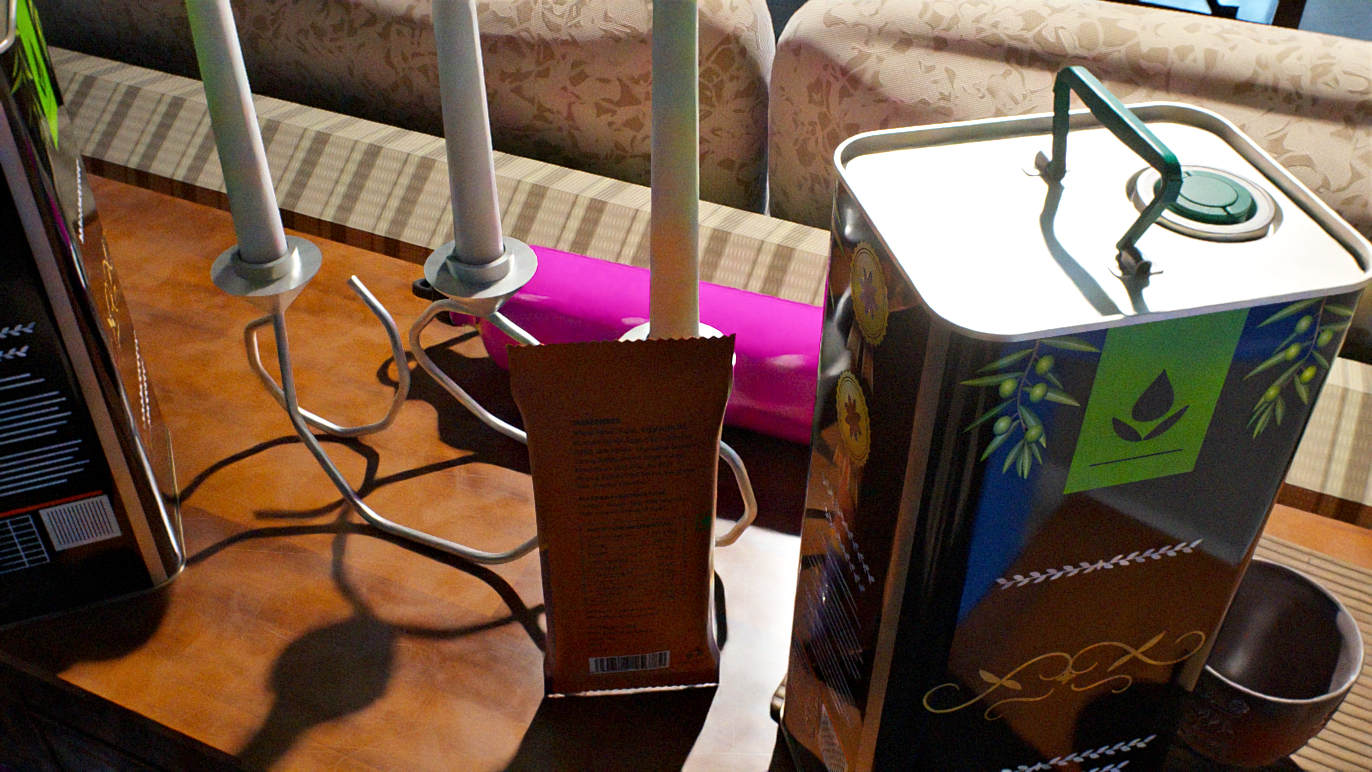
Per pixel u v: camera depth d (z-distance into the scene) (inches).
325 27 39.10
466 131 20.94
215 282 23.22
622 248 33.99
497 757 21.25
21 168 18.36
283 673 22.48
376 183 36.29
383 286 31.43
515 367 17.32
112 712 21.94
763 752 21.41
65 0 43.43
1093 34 32.31
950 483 13.81
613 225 34.28
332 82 40.33
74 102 39.69
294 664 22.63
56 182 19.17
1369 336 31.37
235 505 25.62
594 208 34.57
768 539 25.15
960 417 13.23
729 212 34.70
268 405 27.97
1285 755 20.14
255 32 40.31
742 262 33.15
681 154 18.59
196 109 38.56
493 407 28.04
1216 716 19.54
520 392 17.44
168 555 23.77
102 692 22.07
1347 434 28.67
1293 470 28.65
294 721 21.71
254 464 26.54
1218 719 19.55
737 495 26.08
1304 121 30.72
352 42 38.97
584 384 17.49
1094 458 13.96
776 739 21.62
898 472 14.41
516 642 23.11
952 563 14.55
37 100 19.01
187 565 24.37
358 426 27.49
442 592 23.98
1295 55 30.88
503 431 26.65
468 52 20.16
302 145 37.28
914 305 13.23
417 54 38.26
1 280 19.15
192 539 24.89
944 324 12.66
